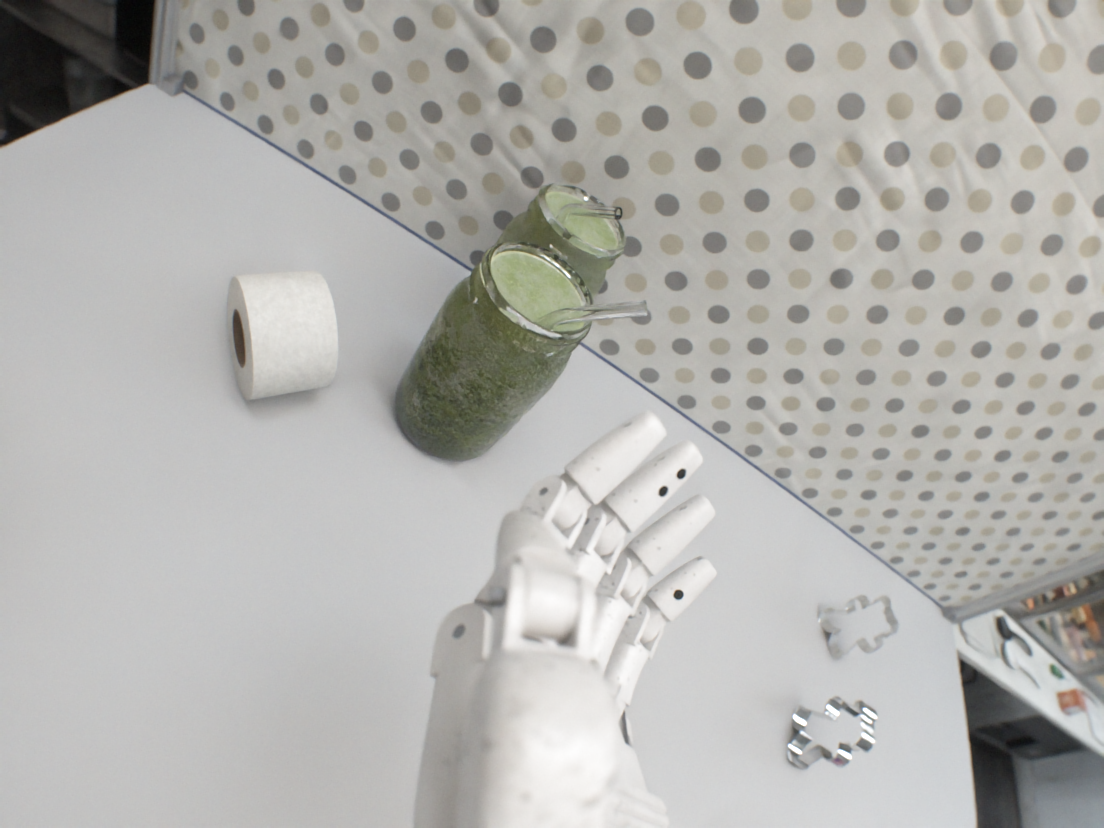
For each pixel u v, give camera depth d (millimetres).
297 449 371
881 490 630
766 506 636
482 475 446
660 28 357
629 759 136
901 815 483
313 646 308
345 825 259
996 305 421
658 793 368
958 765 588
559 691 66
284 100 472
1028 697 986
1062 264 371
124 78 883
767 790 418
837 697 453
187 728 244
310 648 307
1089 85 274
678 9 344
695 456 163
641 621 170
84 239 347
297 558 332
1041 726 1627
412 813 281
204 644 273
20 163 339
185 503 308
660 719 407
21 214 323
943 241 402
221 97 481
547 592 82
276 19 411
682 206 460
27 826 174
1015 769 2056
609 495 163
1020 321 422
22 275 305
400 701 318
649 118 412
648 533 170
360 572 351
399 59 422
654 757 385
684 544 170
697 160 426
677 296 527
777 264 471
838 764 406
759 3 324
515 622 78
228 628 286
